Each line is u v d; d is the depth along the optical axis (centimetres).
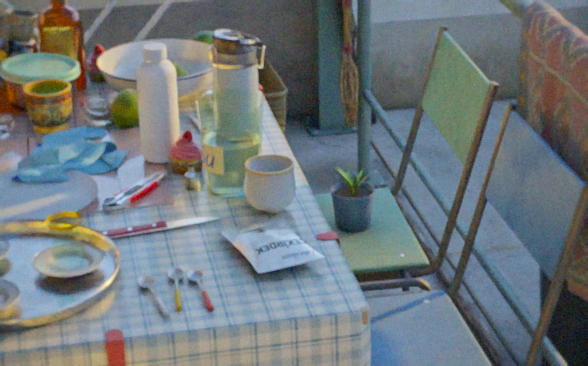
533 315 346.3
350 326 200.5
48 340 194.0
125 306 202.7
